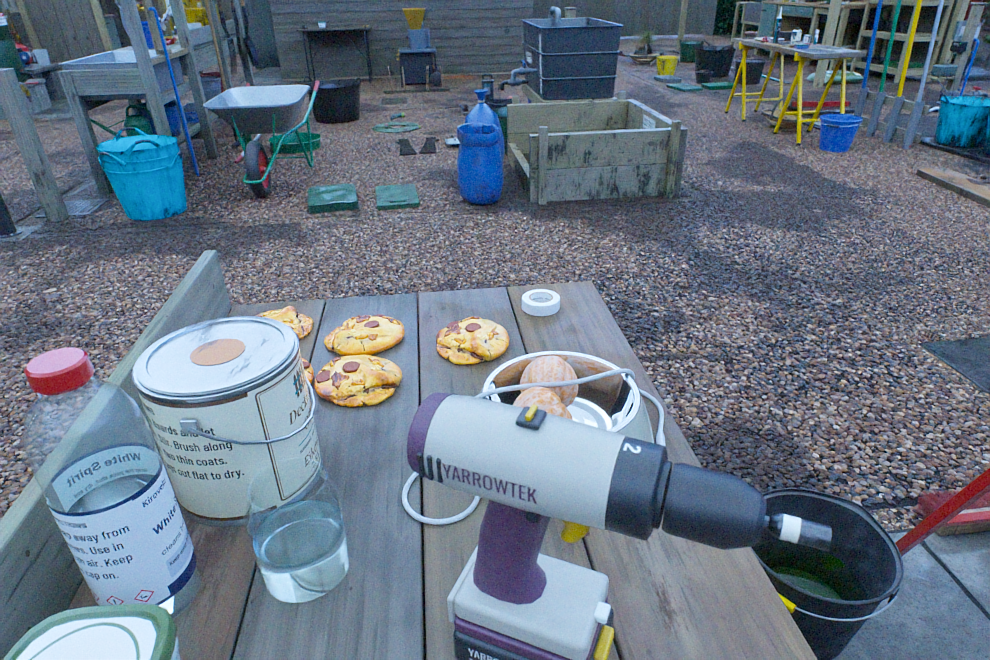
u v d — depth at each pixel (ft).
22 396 7.690
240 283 10.421
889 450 6.557
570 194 13.907
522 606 1.517
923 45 27.770
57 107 25.285
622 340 3.076
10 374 8.111
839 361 8.073
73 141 19.892
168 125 14.541
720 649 1.669
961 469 6.289
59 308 9.741
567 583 1.572
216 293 3.264
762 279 10.265
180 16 15.968
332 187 14.474
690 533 1.202
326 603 1.810
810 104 21.577
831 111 20.977
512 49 31.613
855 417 7.040
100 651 1.361
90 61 14.991
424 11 27.879
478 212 13.409
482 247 11.619
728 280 10.212
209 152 17.615
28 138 12.467
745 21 38.375
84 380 1.454
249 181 13.697
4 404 7.548
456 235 12.236
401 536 2.021
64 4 26.423
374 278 10.512
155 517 1.627
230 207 13.923
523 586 1.517
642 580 1.861
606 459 1.236
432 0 30.140
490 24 30.936
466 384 2.766
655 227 12.394
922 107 16.803
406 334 3.162
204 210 13.773
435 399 1.406
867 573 4.642
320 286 10.277
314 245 11.853
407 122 21.571
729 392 7.498
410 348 3.042
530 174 13.587
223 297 3.367
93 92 13.895
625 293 9.874
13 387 7.853
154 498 1.615
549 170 13.587
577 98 17.681
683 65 33.577
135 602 1.671
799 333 8.724
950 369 7.888
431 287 10.174
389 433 2.478
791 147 17.755
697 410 7.232
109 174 12.737
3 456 6.714
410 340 3.109
